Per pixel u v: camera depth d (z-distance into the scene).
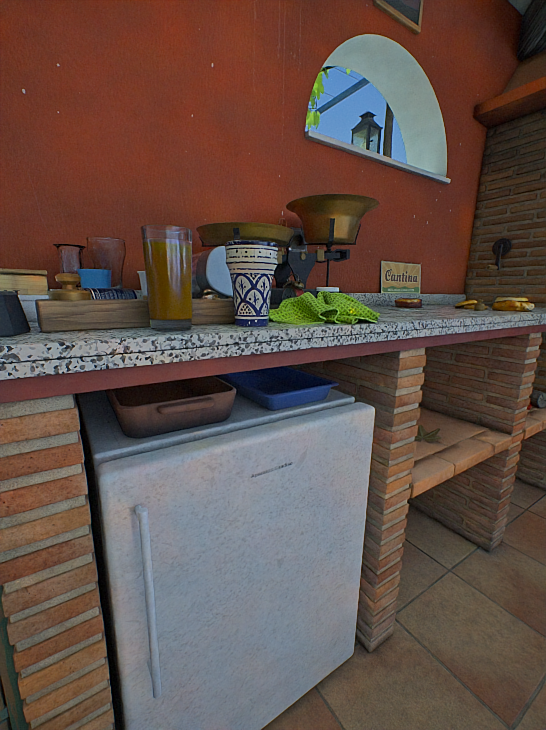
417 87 1.501
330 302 0.673
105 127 0.856
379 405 0.803
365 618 0.918
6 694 0.463
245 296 0.539
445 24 1.441
